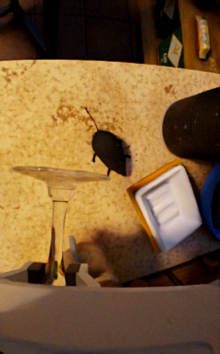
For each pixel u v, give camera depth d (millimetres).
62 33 962
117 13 1035
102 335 54
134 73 262
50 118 237
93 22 1003
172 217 294
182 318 62
